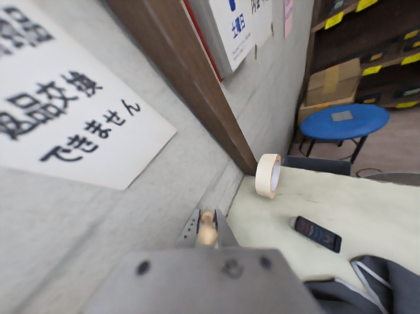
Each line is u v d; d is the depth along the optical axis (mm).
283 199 233
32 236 78
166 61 97
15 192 71
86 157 86
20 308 81
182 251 69
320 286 151
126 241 120
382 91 863
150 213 133
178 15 84
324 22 608
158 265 61
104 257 108
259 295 51
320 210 196
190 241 98
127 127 101
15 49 64
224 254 67
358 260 148
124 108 97
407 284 122
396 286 125
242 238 230
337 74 631
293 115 829
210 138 189
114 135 96
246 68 235
